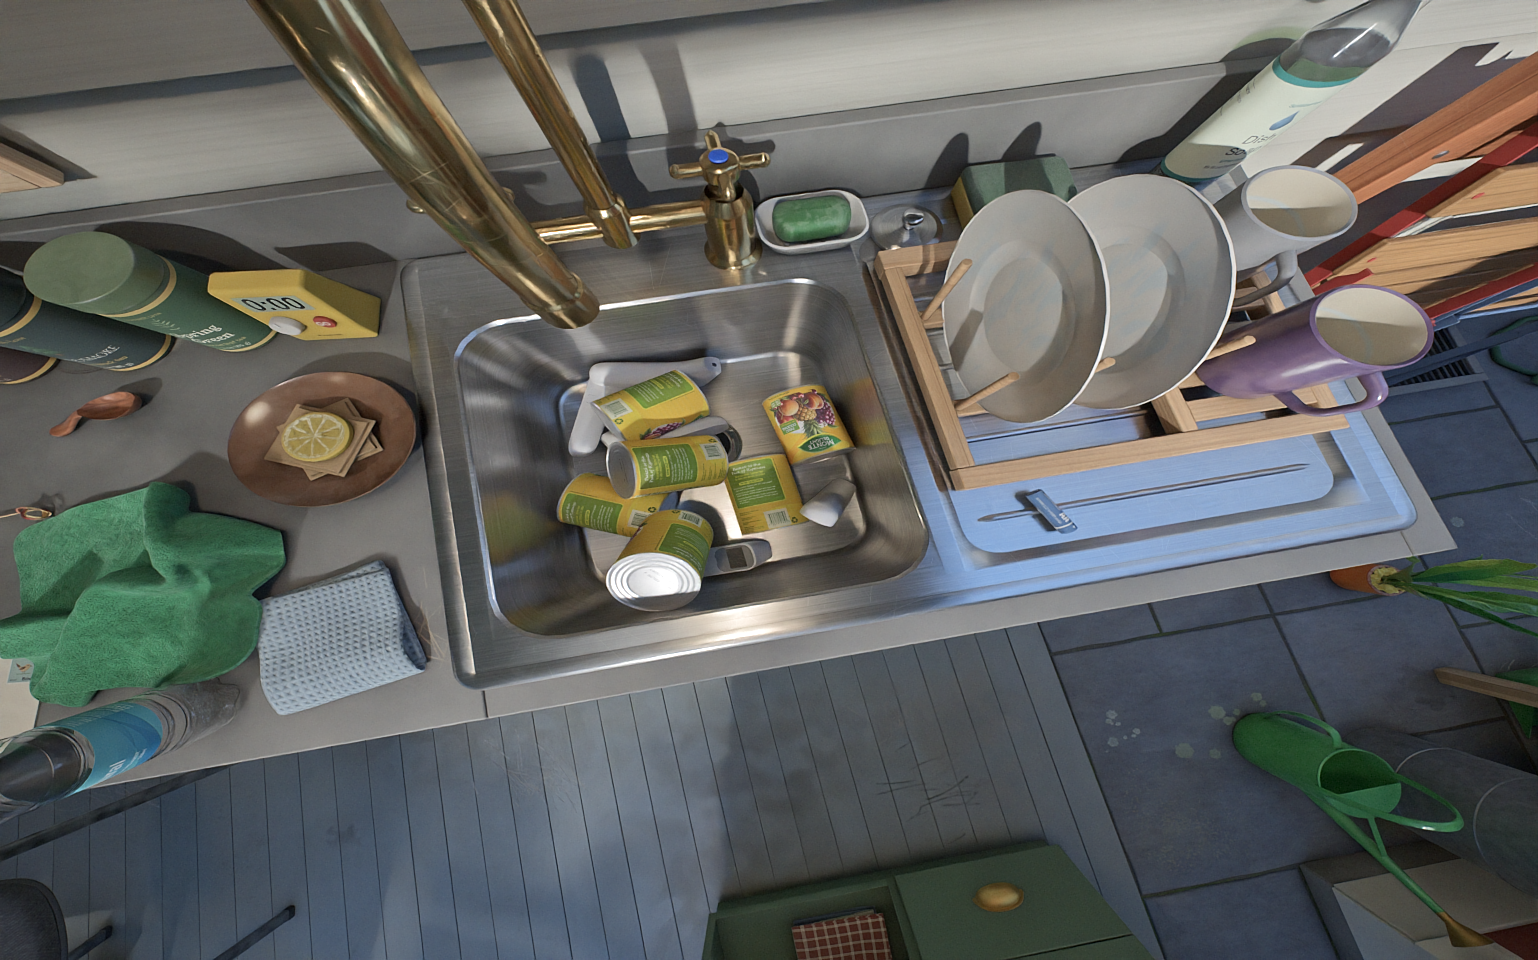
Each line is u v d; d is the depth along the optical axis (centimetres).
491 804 112.6
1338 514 38.3
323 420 37.1
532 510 45.3
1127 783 114.3
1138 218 27.0
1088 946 80.4
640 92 32.2
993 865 100.3
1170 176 42.3
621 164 35.8
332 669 34.5
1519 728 117.4
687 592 38.1
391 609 35.9
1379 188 48.1
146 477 38.6
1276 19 34.6
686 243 43.0
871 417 43.5
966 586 37.0
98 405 38.9
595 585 50.7
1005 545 38.3
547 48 28.6
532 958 106.3
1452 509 128.5
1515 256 60.1
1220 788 114.2
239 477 36.8
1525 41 41.1
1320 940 108.0
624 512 46.6
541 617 39.5
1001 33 32.3
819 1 28.0
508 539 40.5
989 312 34.7
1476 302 72.9
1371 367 29.5
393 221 37.8
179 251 37.3
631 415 46.0
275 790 112.9
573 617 41.2
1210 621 122.2
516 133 33.7
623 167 36.1
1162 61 36.5
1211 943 107.7
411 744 115.1
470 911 108.1
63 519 37.4
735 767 114.5
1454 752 103.6
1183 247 24.9
